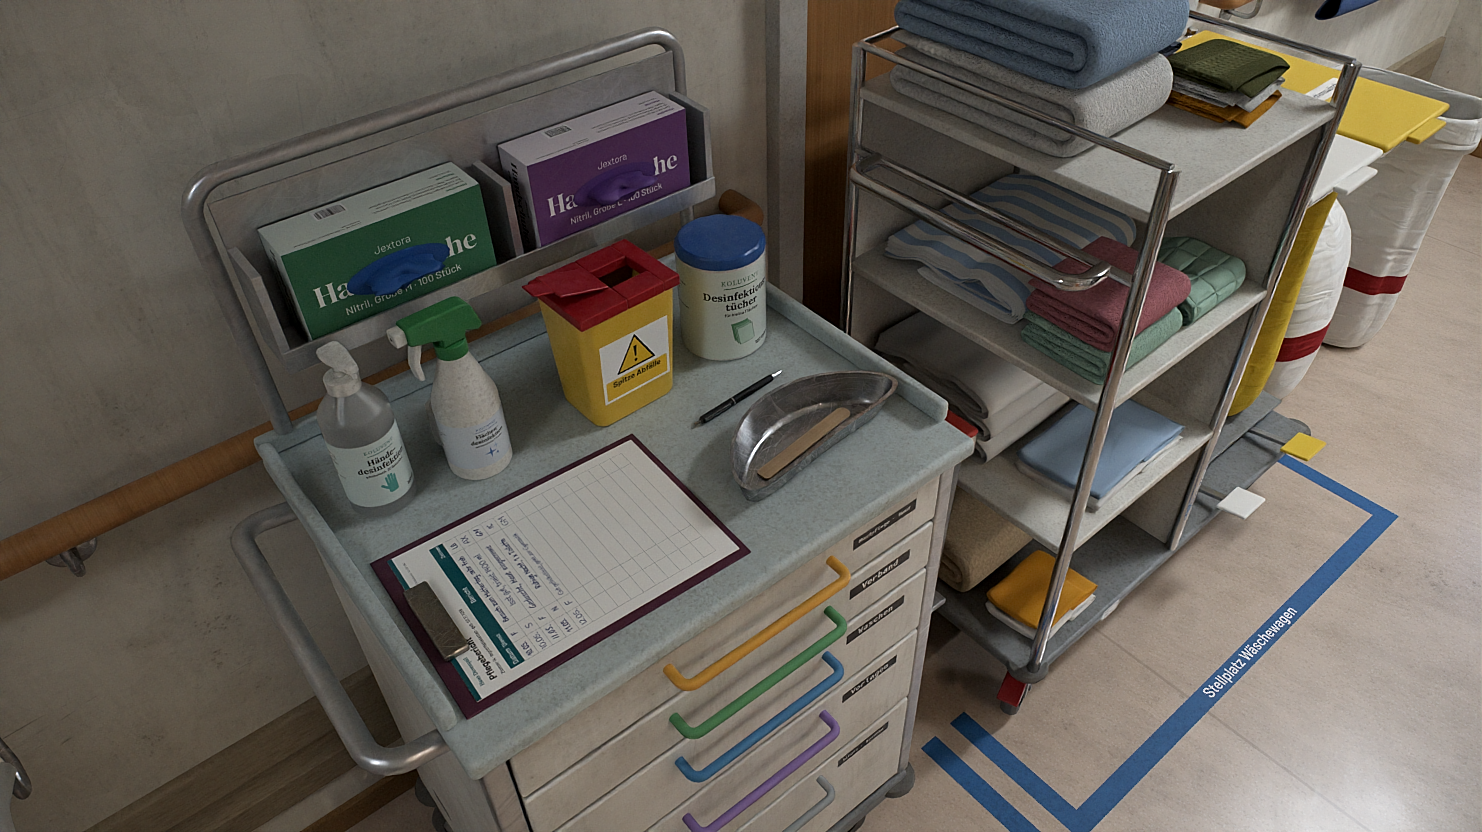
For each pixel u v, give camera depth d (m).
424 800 1.659
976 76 1.363
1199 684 2.002
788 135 1.627
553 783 1.009
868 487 1.128
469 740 0.907
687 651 1.039
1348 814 1.799
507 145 1.147
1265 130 1.367
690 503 1.111
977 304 1.596
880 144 1.602
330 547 1.044
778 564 1.050
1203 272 1.565
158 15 1.016
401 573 1.047
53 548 1.129
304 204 1.045
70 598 1.270
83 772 1.413
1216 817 1.801
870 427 1.201
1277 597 2.154
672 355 1.225
